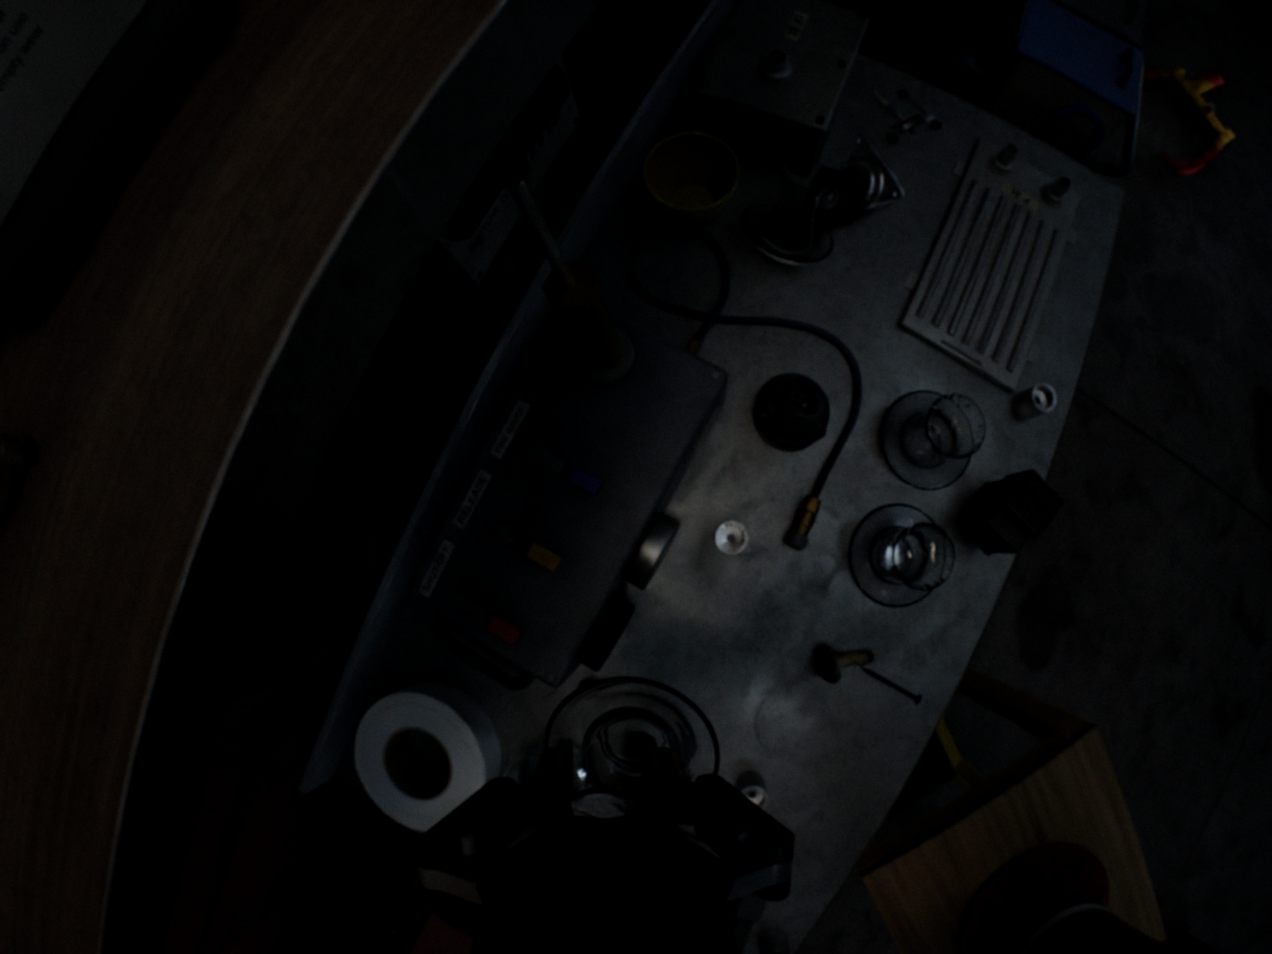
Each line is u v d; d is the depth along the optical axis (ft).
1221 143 4.260
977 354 1.867
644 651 1.949
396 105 0.308
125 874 0.290
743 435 1.973
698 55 2.044
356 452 1.569
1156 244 4.546
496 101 0.344
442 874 0.558
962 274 1.894
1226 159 4.487
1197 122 4.475
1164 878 4.017
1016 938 1.556
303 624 1.678
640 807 0.646
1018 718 2.292
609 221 2.089
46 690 0.308
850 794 1.832
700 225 2.050
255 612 0.359
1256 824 3.906
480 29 0.292
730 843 0.626
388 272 0.342
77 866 0.295
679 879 0.445
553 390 1.701
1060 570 4.458
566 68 1.531
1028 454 1.857
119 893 0.287
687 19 2.036
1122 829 1.728
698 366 1.661
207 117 0.330
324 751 1.868
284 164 0.314
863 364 1.948
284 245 0.307
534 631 1.649
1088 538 4.447
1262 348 4.317
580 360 1.672
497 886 0.465
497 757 1.925
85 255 0.335
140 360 0.315
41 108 0.238
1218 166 4.497
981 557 1.850
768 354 1.986
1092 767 1.774
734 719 1.898
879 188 1.793
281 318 0.303
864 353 1.950
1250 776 3.981
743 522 1.949
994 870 1.784
